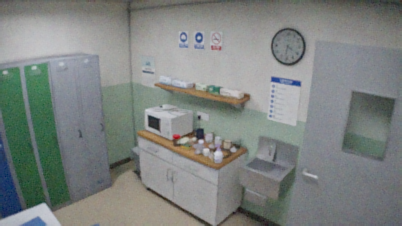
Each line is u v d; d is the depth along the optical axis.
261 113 2.519
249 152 2.717
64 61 2.617
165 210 3.014
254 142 2.648
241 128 2.722
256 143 2.633
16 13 2.459
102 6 3.246
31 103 2.434
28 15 2.568
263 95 2.461
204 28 2.756
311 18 1.982
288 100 2.292
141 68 3.657
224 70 2.706
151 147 3.028
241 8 2.401
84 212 2.888
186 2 2.839
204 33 2.765
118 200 3.164
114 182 3.559
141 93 3.784
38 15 2.656
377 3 1.602
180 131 2.976
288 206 2.517
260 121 2.547
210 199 2.543
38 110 2.506
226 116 2.822
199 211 2.702
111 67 3.575
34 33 2.674
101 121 3.132
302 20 2.039
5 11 2.361
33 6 2.583
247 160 2.491
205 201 2.600
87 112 2.961
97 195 3.238
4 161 2.304
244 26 2.428
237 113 2.715
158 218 2.869
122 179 3.644
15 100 2.300
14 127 2.338
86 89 2.891
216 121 2.934
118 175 3.744
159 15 3.178
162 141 2.884
